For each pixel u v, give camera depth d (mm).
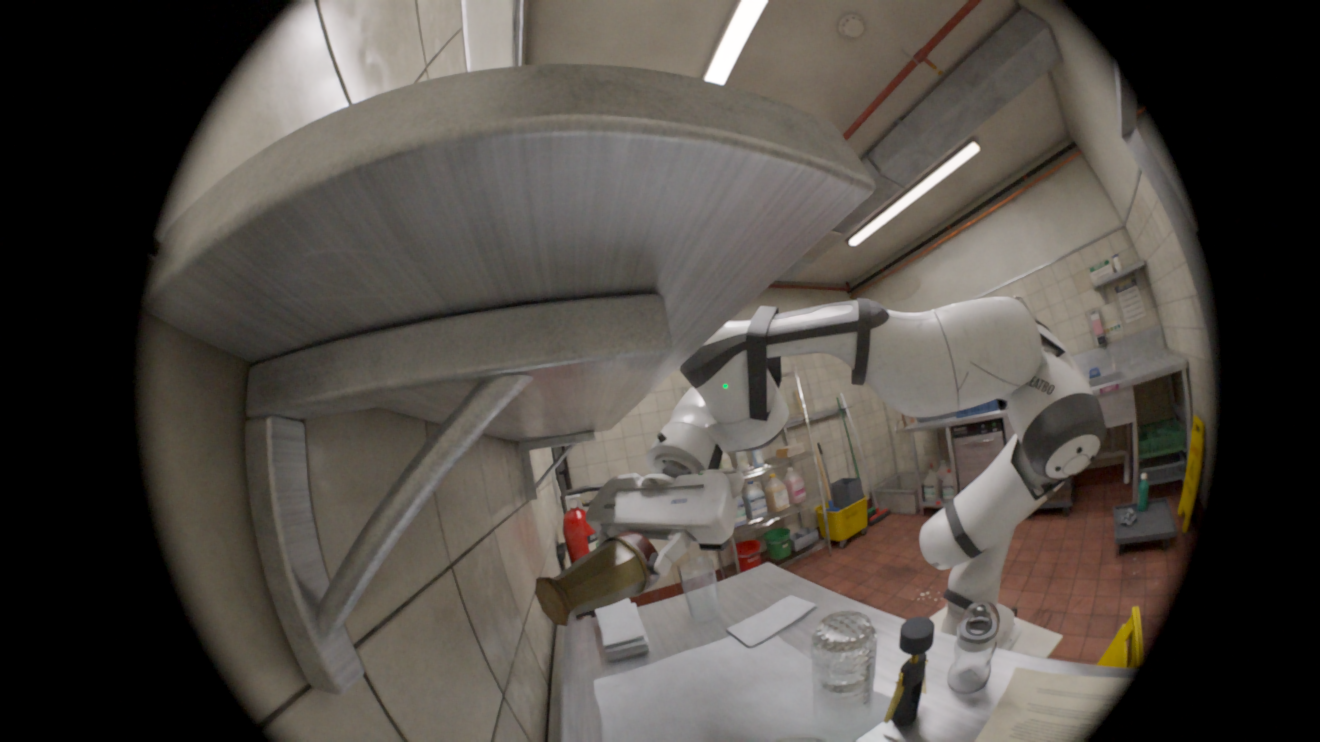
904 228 2233
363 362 65
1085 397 122
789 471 2649
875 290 3112
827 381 3017
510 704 178
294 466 56
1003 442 1503
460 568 218
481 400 81
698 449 382
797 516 2576
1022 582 787
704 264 90
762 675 360
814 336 287
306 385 56
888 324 251
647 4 543
